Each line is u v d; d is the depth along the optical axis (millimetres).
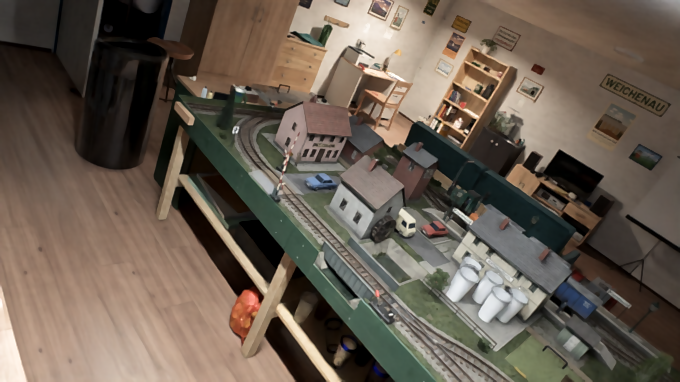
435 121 7557
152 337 2009
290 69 5644
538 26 6476
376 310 1493
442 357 1445
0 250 2042
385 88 7083
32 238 2186
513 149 6559
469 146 7410
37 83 3526
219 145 2110
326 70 6659
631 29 3339
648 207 5514
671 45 3160
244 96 2743
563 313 2050
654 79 5605
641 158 5756
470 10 7325
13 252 2066
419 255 1994
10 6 3718
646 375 1650
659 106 5588
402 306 1573
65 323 1878
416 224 2271
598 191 6138
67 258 2178
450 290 1780
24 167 2607
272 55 5159
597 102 6091
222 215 2403
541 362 1673
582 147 6254
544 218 3457
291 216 1807
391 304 1555
